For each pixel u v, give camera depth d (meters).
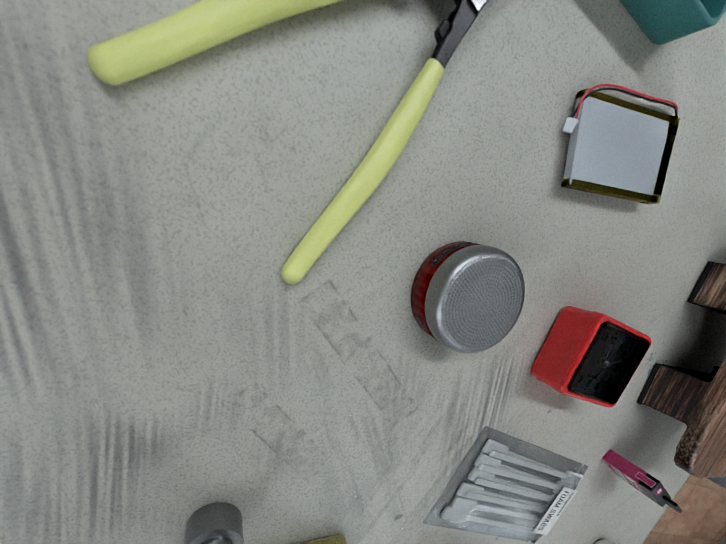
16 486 0.171
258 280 0.178
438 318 0.190
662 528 2.432
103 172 0.143
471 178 0.201
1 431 0.161
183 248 0.162
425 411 0.247
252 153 0.159
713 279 0.299
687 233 0.282
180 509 0.205
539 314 0.255
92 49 0.125
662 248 0.278
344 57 0.159
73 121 0.136
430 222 0.201
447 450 0.268
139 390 0.176
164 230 0.157
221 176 0.158
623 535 0.424
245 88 0.150
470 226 0.211
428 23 0.167
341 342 0.206
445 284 0.185
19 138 0.132
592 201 0.238
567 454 0.327
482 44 0.179
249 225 0.169
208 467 0.203
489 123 0.194
